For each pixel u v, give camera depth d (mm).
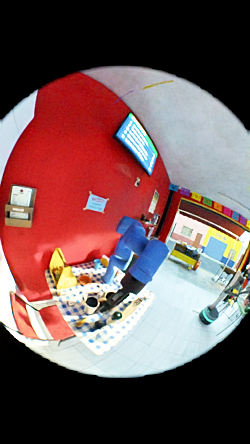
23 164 232
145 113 494
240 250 3178
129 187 1026
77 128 353
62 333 186
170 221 2534
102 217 894
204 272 2739
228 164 426
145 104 348
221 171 659
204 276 2353
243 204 631
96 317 351
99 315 375
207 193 1570
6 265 203
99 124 434
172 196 2468
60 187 496
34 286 453
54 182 450
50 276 509
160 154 1274
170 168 1580
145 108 412
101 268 922
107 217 946
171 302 1182
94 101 241
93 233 879
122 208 1075
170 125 544
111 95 243
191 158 931
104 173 713
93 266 904
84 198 673
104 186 771
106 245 1105
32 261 446
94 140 498
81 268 796
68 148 405
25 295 339
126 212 1164
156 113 440
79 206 666
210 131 255
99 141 530
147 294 693
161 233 2683
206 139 406
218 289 1300
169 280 2003
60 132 295
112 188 848
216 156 513
